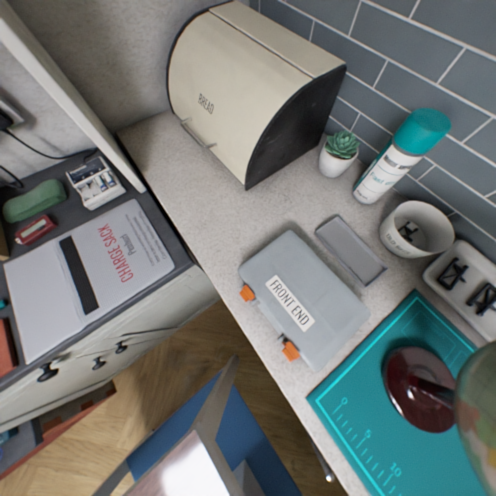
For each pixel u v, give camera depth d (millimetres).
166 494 300
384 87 370
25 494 867
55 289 381
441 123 285
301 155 504
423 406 282
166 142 524
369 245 408
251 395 1021
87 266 398
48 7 339
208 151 512
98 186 467
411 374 298
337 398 300
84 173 464
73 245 416
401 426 288
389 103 378
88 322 356
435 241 389
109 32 402
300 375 314
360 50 369
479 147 312
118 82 469
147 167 487
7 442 628
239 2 461
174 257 413
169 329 910
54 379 512
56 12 347
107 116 506
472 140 314
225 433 783
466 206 369
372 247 407
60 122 460
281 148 419
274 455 758
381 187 392
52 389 582
